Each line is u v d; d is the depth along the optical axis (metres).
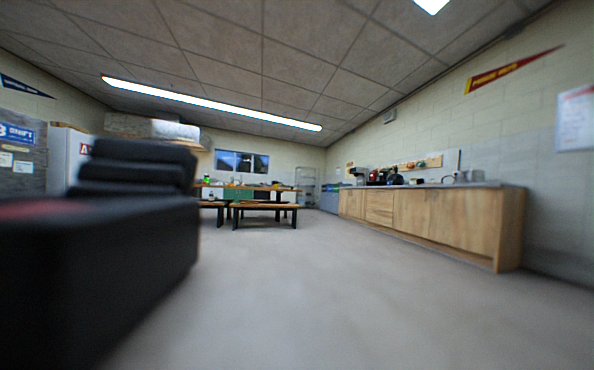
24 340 0.318
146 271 0.583
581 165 1.123
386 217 2.236
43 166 2.047
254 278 0.963
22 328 0.317
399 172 2.604
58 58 2.146
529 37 1.376
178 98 2.887
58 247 0.343
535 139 1.319
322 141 5.048
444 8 1.355
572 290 1.016
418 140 2.313
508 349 0.586
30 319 0.321
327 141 5.023
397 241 1.916
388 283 0.986
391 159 2.780
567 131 1.177
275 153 5.015
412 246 1.752
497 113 1.542
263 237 1.796
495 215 1.204
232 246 1.470
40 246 0.317
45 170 2.078
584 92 1.122
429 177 2.135
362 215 2.759
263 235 1.874
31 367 0.324
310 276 1.020
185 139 3.370
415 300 0.836
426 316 0.728
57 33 1.775
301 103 2.929
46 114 2.453
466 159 1.758
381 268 1.184
